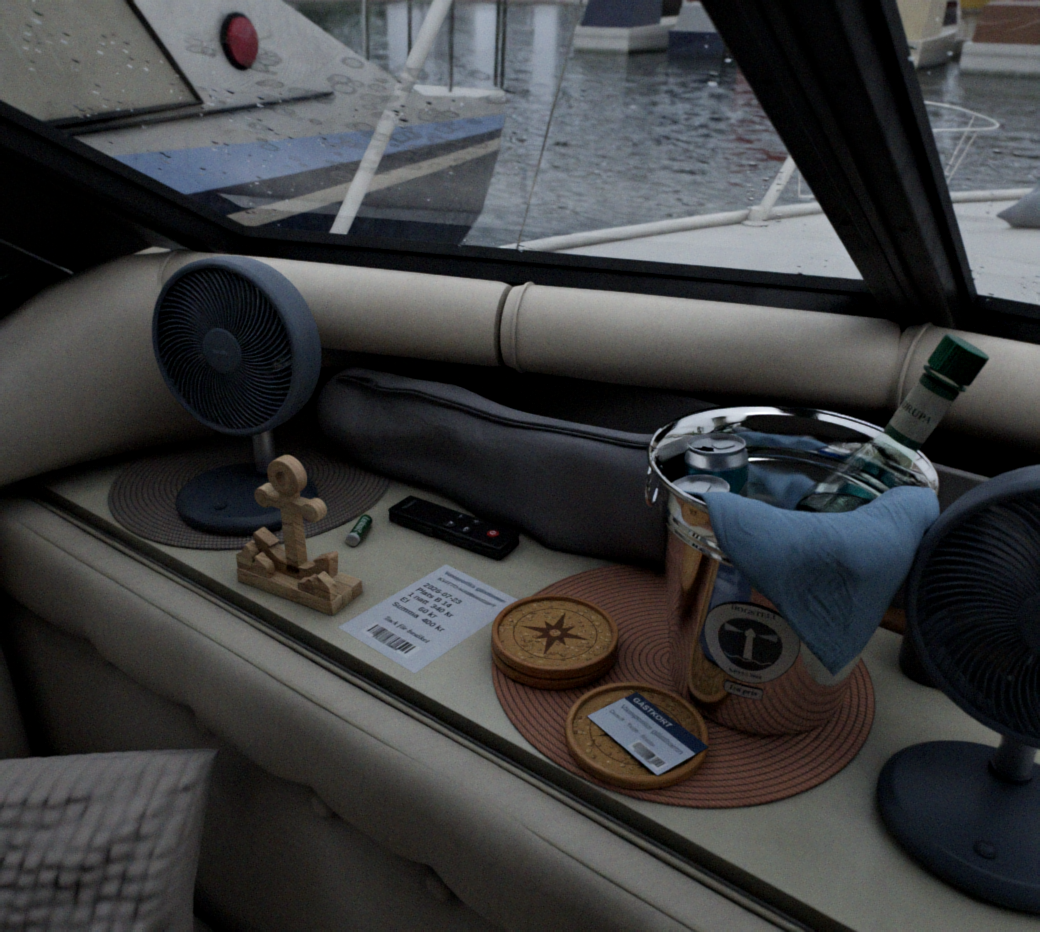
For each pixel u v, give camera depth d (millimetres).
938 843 661
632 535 960
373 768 785
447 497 1142
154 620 954
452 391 1060
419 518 1062
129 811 849
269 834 939
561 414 1118
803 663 729
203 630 922
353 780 797
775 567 636
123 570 1012
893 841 689
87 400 1111
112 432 1153
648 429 1050
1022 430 863
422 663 863
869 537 635
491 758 775
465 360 1061
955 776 714
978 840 662
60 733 1220
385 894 853
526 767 775
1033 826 672
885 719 804
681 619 771
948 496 872
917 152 650
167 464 1204
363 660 866
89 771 886
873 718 802
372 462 1169
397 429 1113
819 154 621
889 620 917
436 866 768
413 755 776
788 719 765
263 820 939
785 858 675
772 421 839
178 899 856
